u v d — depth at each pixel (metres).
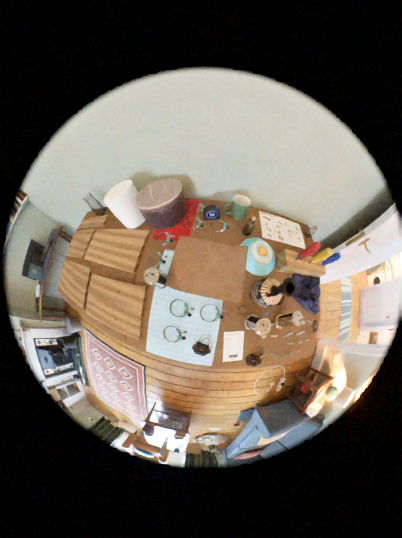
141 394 0.678
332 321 0.899
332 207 0.299
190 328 0.349
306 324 0.332
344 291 1.016
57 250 0.822
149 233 0.462
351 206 0.194
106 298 0.359
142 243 0.430
